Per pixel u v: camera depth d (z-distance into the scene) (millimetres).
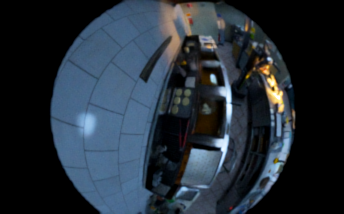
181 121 693
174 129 691
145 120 484
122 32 124
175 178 544
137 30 187
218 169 541
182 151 608
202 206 694
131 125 370
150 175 549
